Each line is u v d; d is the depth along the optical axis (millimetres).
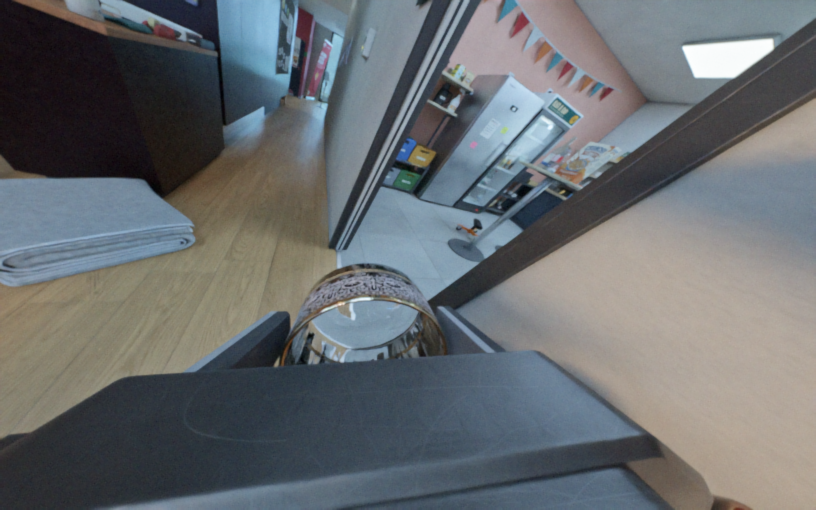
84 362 601
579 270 207
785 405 116
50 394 536
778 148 131
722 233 142
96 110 837
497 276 271
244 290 951
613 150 1259
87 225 729
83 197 815
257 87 2486
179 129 1183
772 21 1472
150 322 731
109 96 814
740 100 139
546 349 220
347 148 1523
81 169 988
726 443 128
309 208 1723
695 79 2287
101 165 992
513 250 258
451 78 2090
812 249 117
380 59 1116
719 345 136
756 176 135
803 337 115
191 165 1388
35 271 673
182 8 1275
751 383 125
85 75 758
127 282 804
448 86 2266
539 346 226
